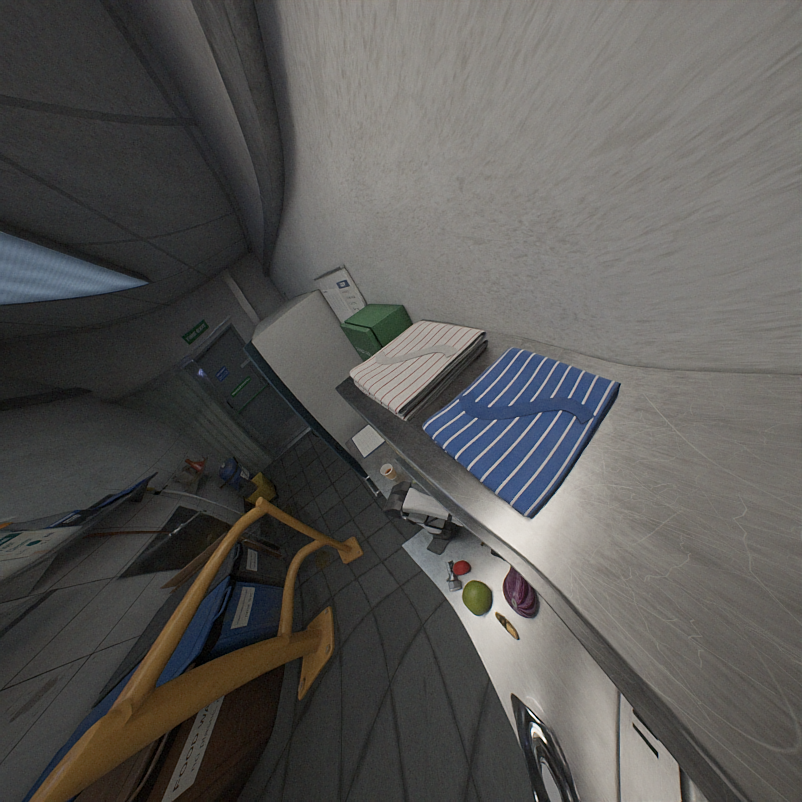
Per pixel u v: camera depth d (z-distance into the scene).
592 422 0.200
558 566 0.144
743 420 0.169
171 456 2.242
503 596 0.600
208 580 1.048
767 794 0.107
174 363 2.364
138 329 2.135
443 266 0.423
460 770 0.965
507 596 0.533
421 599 1.307
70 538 1.373
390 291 0.656
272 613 1.479
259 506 1.254
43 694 1.294
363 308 0.811
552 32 0.166
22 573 1.293
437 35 0.204
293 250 1.077
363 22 0.245
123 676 1.310
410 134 0.253
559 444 0.212
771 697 0.114
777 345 0.180
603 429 0.200
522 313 0.352
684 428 0.173
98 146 0.885
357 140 0.317
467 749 0.971
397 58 0.232
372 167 0.331
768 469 0.150
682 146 0.153
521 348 0.365
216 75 0.551
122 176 0.965
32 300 1.396
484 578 0.660
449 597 0.659
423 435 0.333
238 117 0.488
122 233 1.173
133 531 1.641
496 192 0.227
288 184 0.597
